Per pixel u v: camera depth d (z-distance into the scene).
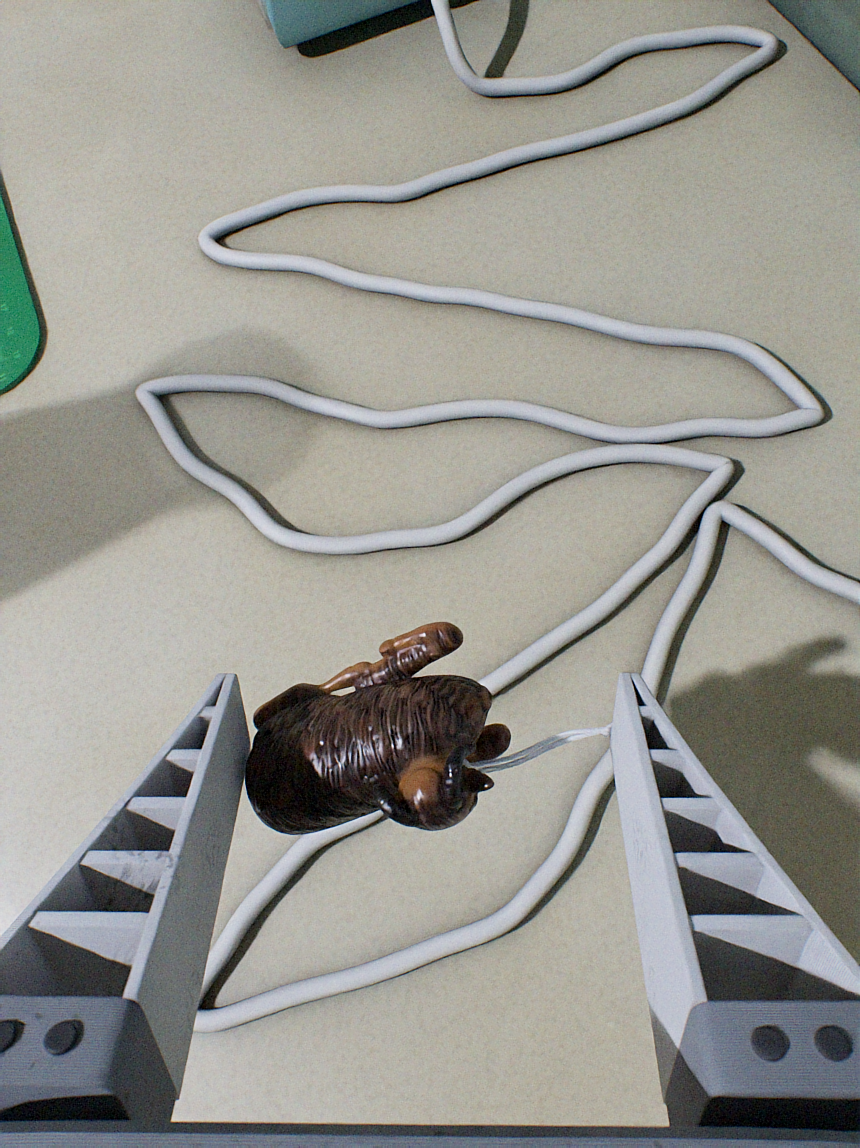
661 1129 0.111
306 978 0.297
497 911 0.295
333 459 0.360
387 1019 0.291
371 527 0.349
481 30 0.430
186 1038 0.153
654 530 0.339
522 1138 0.109
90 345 0.388
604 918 0.296
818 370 0.355
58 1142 0.109
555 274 0.380
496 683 0.318
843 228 0.376
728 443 0.348
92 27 0.453
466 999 0.291
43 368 0.387
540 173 0.398
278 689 0.331
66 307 0.396
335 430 0.364
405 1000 0.293
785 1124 0.125
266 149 0.416
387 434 0.362
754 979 0.147
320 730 0.185
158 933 0.140
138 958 0.135
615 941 0.293
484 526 0.345
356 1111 0.283
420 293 0.376
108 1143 0.109
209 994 0.298
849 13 0.387
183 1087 0.290
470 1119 0.280
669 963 0.143
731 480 0.343
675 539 0.330
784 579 0.328
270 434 0.366
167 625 0.343
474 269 0.384
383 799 0.170
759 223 0.380
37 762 0.329
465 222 0.393
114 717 0.333
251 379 0.368
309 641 0.336
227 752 0.181
